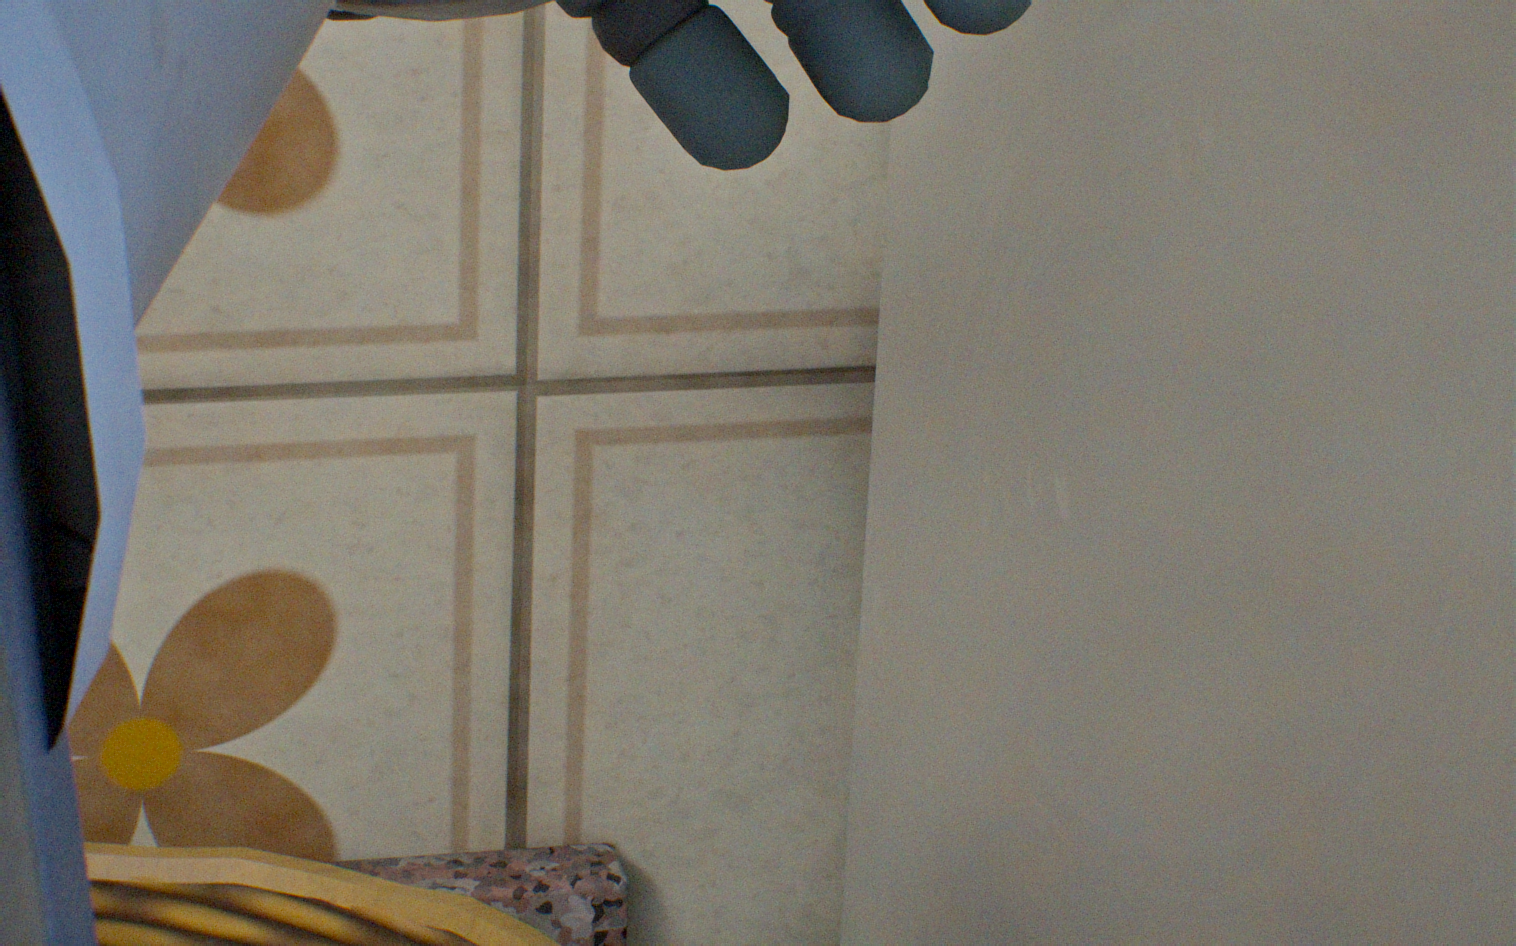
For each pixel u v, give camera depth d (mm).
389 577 730
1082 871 580
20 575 129
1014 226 599
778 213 719
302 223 698
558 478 730
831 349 733
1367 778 464
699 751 761
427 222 704
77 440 132
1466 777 434
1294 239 480
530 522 733
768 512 744
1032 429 595
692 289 721
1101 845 570
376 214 701
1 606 128
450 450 723
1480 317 424
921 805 671
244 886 696
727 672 755
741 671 756
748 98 431
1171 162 524
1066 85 570
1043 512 591
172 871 698
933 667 659
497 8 293
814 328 730
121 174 140
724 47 432
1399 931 456
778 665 758
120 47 138
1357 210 459
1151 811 546
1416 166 440
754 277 723
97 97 136
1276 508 490
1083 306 566
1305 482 480
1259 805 502
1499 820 425
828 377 735
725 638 752
